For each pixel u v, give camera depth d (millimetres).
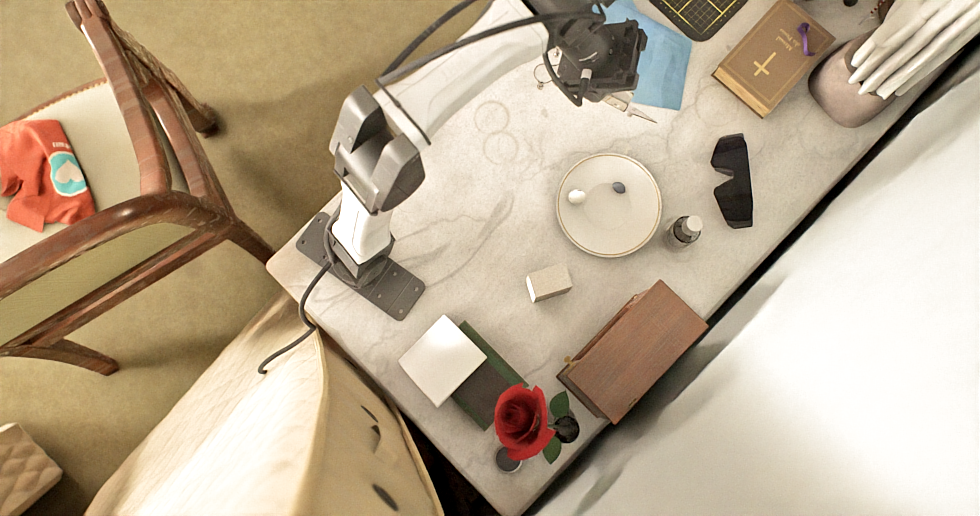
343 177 931
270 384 1182
